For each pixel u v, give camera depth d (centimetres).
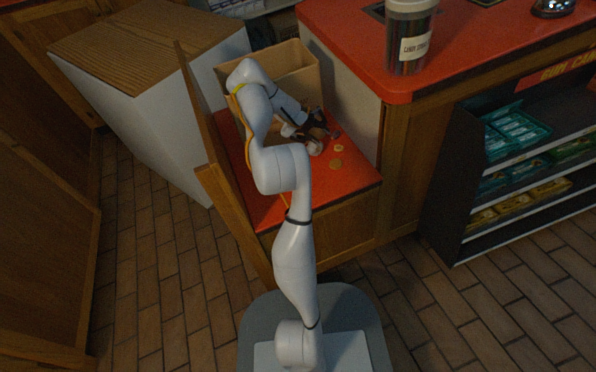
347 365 92.0
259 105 65.5
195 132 147.5
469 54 76.9
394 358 117.7
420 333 121.5
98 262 165.8
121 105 133.9
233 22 144.1
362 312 101.1
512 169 99.4
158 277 154.3
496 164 84.9
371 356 93.3
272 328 102.3
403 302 129.1
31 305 109.9
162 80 125.1
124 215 183.7
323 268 129.7
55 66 192.8
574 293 123.3
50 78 197.9
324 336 97.5
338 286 107.4
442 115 87.2
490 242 122.5
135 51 139.7
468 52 77.4
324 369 88.7
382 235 128.3
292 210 61.1
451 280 131.9
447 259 121.1
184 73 91.9
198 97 87.9
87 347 139.1
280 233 62.3
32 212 125.0
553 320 118.7
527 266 131.5
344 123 108.5
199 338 133.1
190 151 149.9
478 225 106.8
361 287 135.3
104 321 145.0
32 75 187.0
